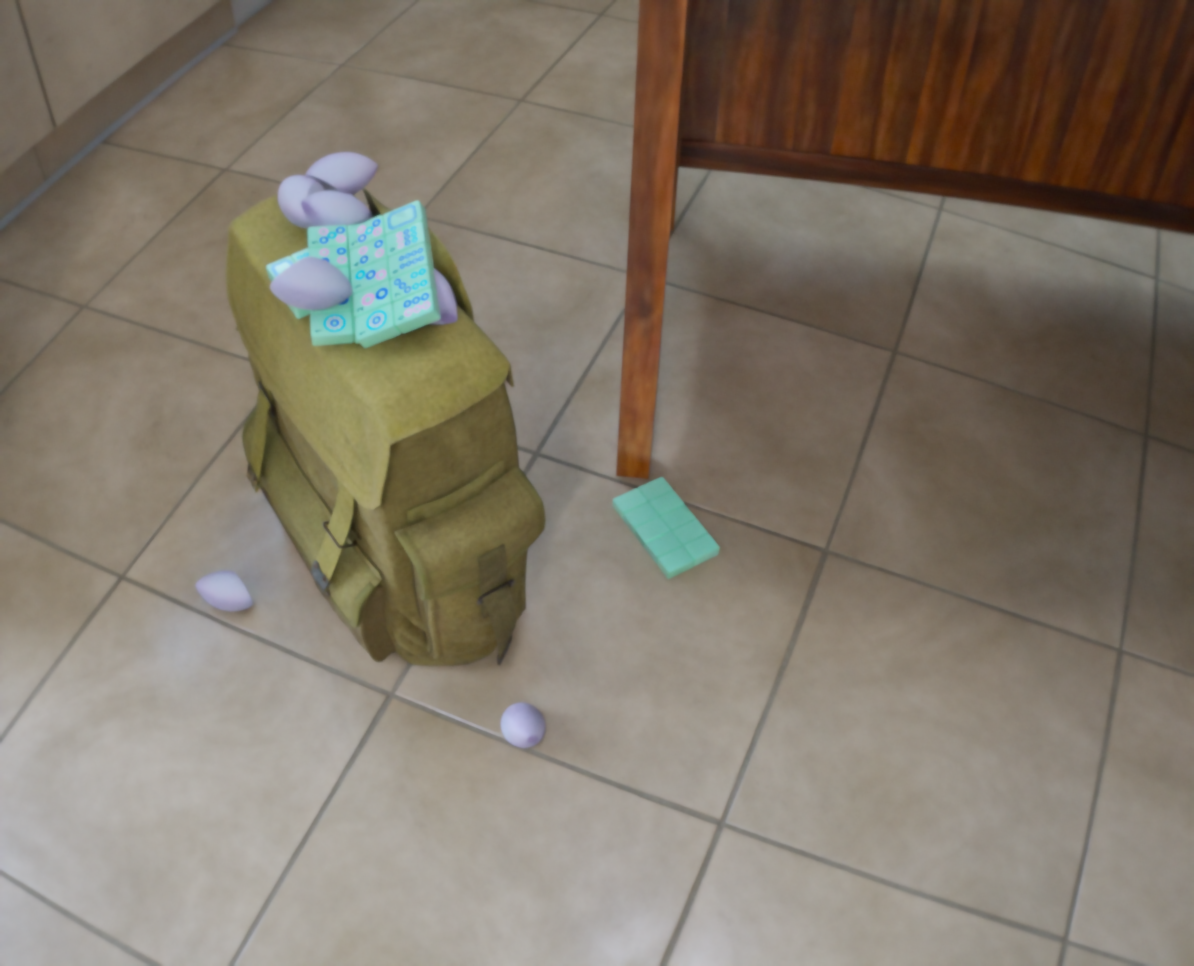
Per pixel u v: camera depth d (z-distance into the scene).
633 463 1.231
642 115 0.896
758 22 1.287
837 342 1.394
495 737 1.057
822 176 1.442
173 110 1.751
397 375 0.830
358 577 0.988
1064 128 1.328
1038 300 1.455
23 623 1.127
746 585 1.164
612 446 1.283
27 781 1.013
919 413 1.319
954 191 1.427
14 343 1.400
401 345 0.847
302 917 0.941
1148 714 1.060
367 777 1.028
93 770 1.023
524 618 1.139
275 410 1.039
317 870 0.969
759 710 1.073
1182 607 1.142
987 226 1.555
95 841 0.977
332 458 0.904
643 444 1.205
